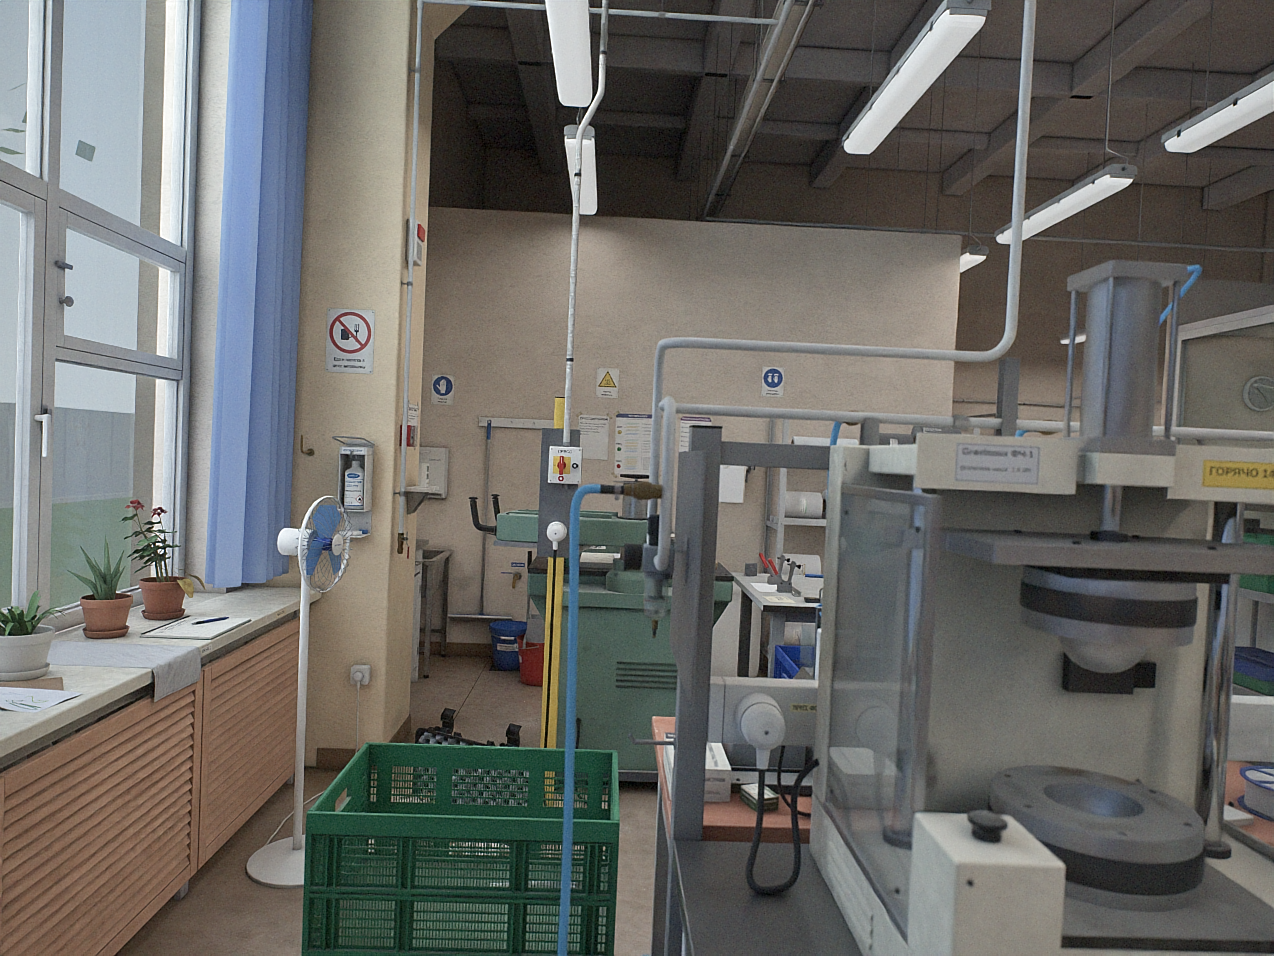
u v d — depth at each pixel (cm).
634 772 350.8
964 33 289.2
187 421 337.8
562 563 330.9
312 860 162.9
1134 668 128.8
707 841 139.5
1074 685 128.5
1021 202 140.3
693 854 134.7
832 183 950.6
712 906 119.3
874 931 104.6
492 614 573.8
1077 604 105.0
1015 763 130.9
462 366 567.7
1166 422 107.1
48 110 248.8
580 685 350.8
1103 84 668.4
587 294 568.9
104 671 222.4
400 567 383.4
